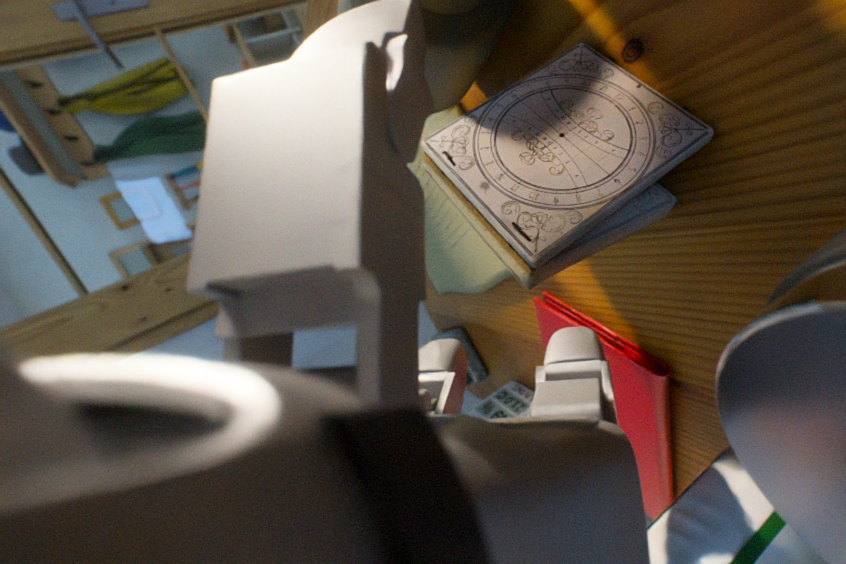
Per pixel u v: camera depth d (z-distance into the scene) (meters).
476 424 0.060
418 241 0.074
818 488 0.078
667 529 0.166
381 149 0.064
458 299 0.460
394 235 0.065
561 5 0.172
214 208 0.062
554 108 0.153
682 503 0.175
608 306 0.240
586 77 0.158
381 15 0.088
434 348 0.187
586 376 0.157
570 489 0.055
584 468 0.061
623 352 0.244
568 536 0.051
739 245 0.155
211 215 0.062
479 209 0.140
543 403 0.125
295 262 0.056
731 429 0.089
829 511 0.078
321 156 0.060
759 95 0.128
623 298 0.225
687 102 0.147
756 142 0.134
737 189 0.146
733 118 0.137
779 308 0.069
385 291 0.060
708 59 0.135
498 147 0.147
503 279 0.327
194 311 1.345
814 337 0.065
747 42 0.124
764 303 0.158
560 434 0.069
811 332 0.065
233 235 0.060
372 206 0.059
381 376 0.056
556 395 0.129
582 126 0.148
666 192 0.168
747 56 0.126
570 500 0.054
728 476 0.174
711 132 0.140
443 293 0.497
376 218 0.060
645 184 0.135
